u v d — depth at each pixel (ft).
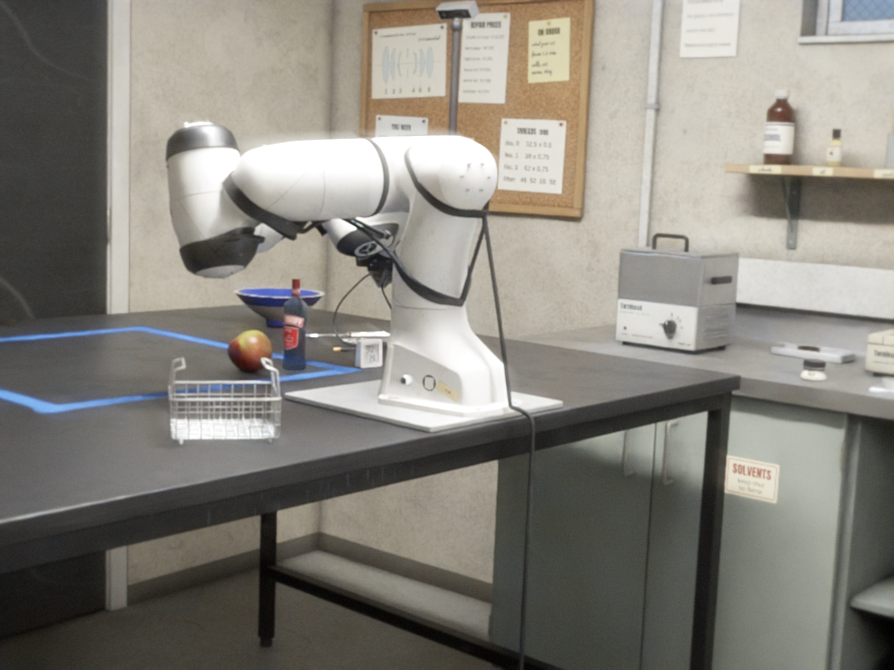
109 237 10.732
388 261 7.448
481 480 11.730
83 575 10.974
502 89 11.163
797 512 7.803
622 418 6.630
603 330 9.924
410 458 5.362
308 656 10.348
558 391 6.673
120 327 8.426
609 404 6.462
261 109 11.865
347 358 7.498
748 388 7.867
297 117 12.237
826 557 7.707
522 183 11.107
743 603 8.089
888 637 8.441
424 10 11.658
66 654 10.184
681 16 10.044
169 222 11.182
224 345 7.805
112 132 10.628
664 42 10.159
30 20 9.950
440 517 12.088
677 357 8.618
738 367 8.277
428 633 9.202
